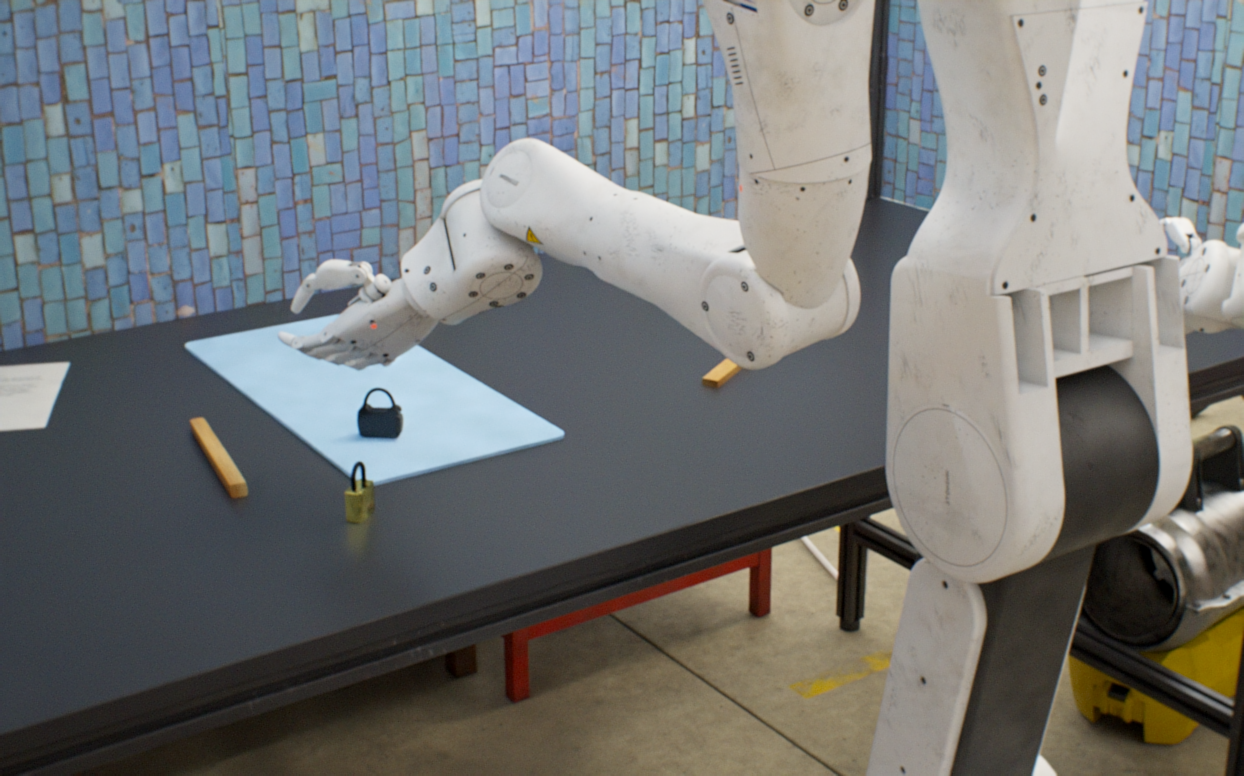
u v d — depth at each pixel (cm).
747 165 115.3
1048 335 122.6
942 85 126.6
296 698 134.0
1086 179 124.7
